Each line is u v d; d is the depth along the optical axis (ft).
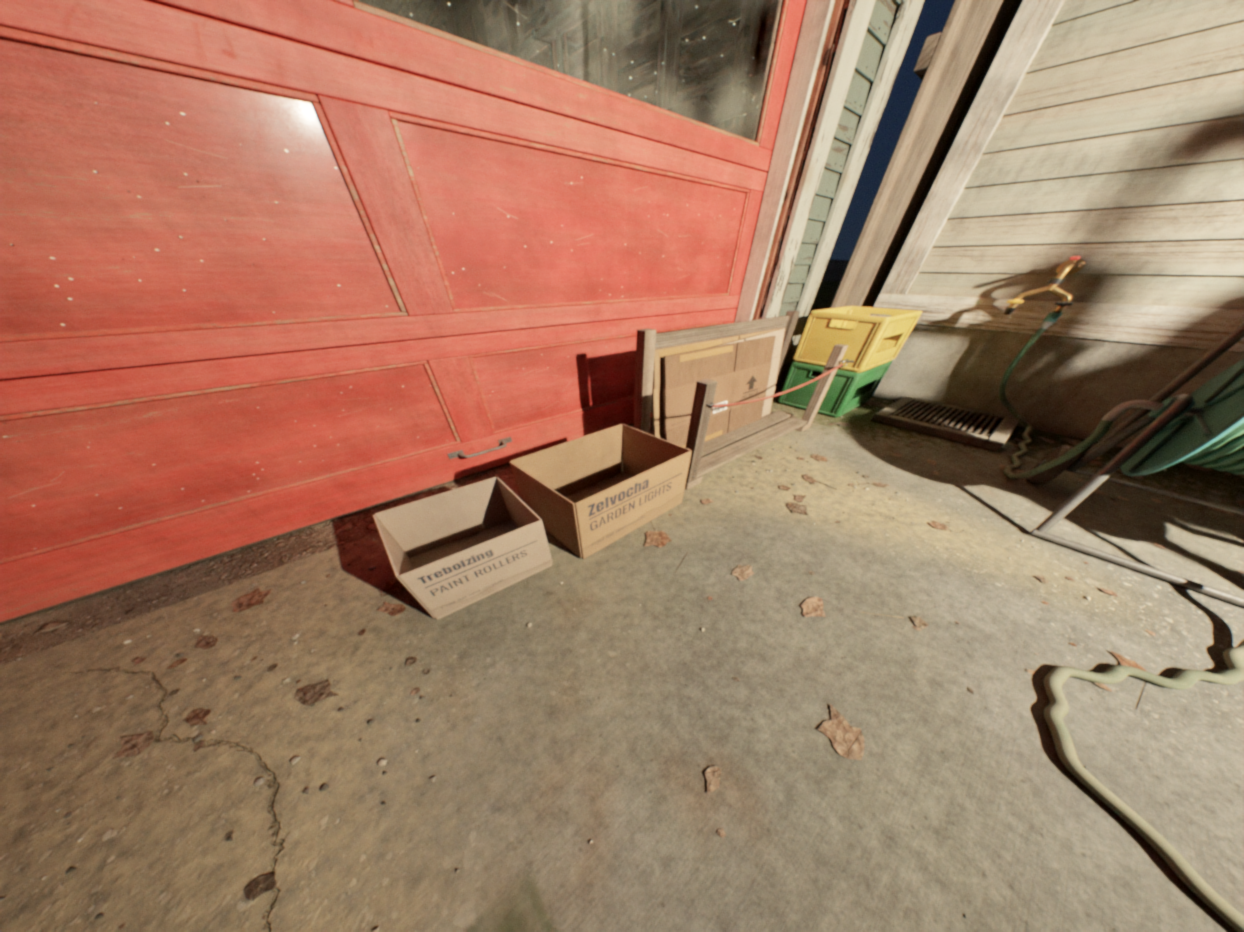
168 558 2.503
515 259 2.856
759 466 3.986
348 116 1.906
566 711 1.779
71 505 2.095
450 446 3.398
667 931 1.191
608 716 1.760
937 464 4.050
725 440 4.242
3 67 1.350
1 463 1.856
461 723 1.730
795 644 2.103
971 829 1.412
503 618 2.247
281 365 2.302
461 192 2.408
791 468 3.950
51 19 1.339
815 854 1.350
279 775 1.550
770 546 2.842
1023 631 2.186
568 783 1.531
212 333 2.037
